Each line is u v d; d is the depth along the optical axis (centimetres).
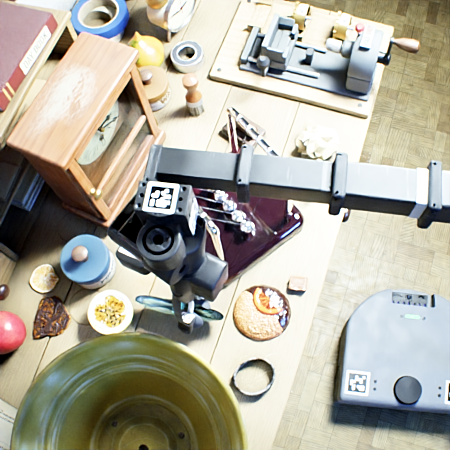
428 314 145.4
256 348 87.3
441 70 189.9
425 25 197.1
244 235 91.3
